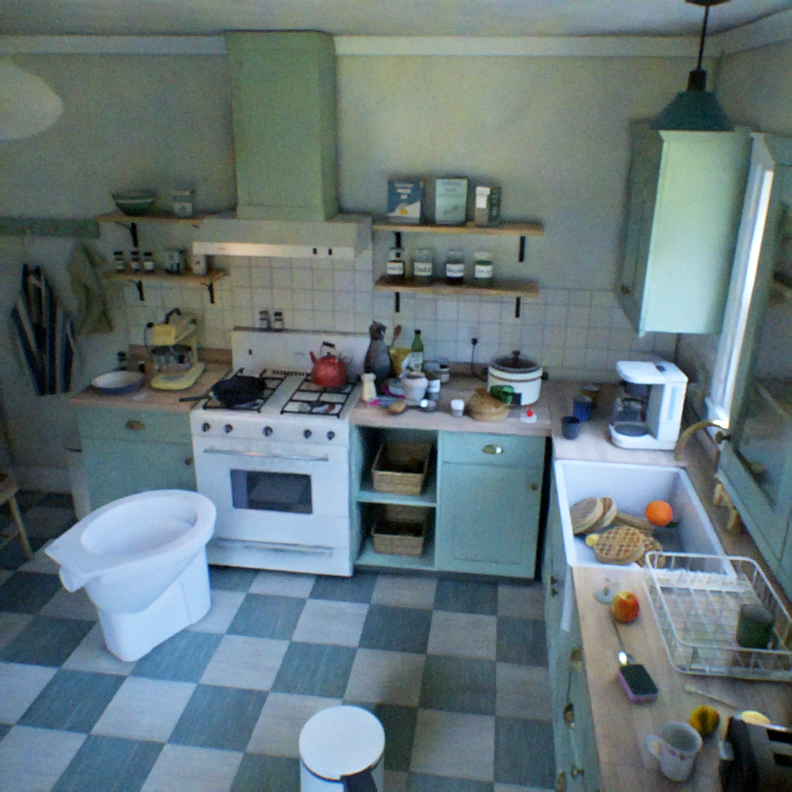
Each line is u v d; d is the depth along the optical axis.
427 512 3.833
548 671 3.100
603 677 1.822
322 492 3.474
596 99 3.339
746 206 2.703
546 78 3.335
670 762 1.527
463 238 3.635
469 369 3.847
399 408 3.348
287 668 3.097
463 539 3.527
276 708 2.890
